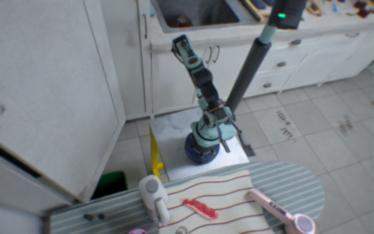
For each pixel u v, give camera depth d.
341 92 2.574
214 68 1.677
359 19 1.736
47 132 0.499
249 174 0.882
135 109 1.812
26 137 0.433
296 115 2.290
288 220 0.736
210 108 0.557
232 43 1.495
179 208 0.777
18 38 0.362
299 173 0.911
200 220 0.764
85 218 0.684
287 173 0.904
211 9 1.764
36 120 0.453
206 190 0.824
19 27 0.359
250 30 1.463
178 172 0.955
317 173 1.942
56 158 0.556
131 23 1.145
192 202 0.784
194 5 1.688
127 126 1.975
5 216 0.584
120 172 1.331
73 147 0.635
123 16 1.099
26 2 0.360
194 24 1.830
